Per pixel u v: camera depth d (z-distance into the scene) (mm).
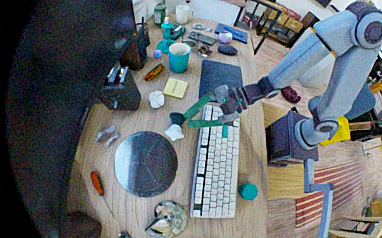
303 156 419
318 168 1391
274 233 925
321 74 1726
